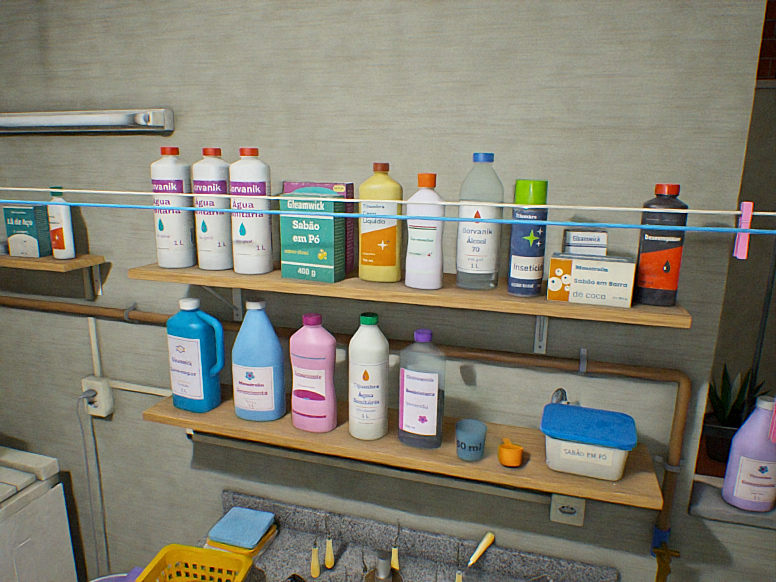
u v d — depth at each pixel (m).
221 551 1.266
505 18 1.070
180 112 1.320
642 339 1.128
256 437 1.159
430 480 1.331
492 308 0.953
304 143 1.246
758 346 1.149
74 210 1.477
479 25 1.087
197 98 1.298
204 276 1.109
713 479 1.261
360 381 1.102
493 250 0.999
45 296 1.575
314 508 1.456
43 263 1.327
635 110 1.041
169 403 1.286
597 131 1.068
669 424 1.150
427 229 0.992
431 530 1.373
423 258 1.005
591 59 1.043
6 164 1.512
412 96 1.155
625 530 1.228
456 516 1.344
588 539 1.258
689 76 1.002
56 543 1.589
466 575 1.320
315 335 1.119
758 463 1.117
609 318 0.900
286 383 1.401
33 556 1.514
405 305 1.262
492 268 1.007
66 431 1.672
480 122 1.127
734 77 0.982
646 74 1.022
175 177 1.134
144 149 1.371
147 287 1.462
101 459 1.654
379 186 1.025
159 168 1.125
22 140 1.477
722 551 1.175
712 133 1.012
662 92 1.021
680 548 1.201
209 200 1.123
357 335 1.105
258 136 1.275
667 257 0.900
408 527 1.387
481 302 0.956
